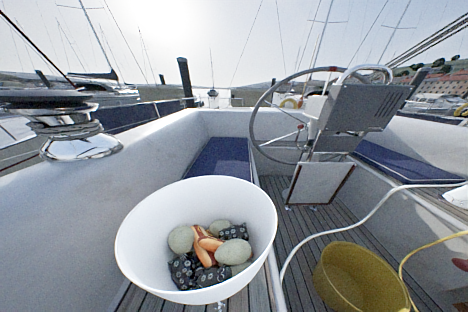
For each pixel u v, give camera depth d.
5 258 0.215
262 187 1.352
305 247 0.842
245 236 0.381
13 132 2.265
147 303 0.333
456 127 0.928
